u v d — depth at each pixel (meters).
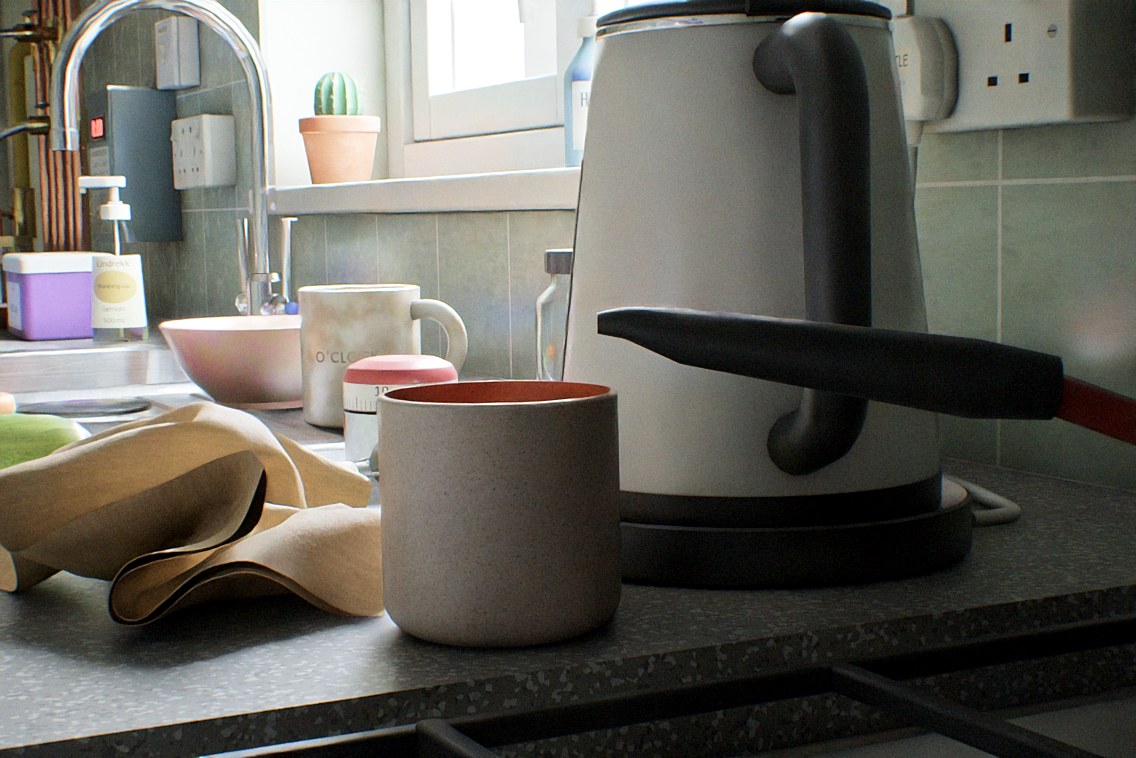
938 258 0.967
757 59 0.651
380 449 0.584
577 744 0.551
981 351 0.479
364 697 0.518
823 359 0.479
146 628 0.609
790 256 0.659
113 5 1.653
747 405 0.658
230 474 0.632
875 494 0.670
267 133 1.728
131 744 0.488
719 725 0.573
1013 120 0.851
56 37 2.657
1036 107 0.836
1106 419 0.482
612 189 0.686
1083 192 0.865
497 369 1.493
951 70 0.881
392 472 0.575
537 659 0.556
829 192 0.593
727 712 0.574
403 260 1.667
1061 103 0.821
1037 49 0.833
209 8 1.693
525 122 1.782
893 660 0.552
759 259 0.658
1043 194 0.890
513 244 1.449
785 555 0.649
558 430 0.560
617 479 0.588
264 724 0.505
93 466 0.653
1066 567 0.680
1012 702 0.627
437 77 2.001
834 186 0.592
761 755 0.583
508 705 0.539
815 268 0.597
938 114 0.887
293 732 0.509
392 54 2.057
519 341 1.451
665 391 0.667
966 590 0.643
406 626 0.578
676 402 0.665
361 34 2.066
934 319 0.973
